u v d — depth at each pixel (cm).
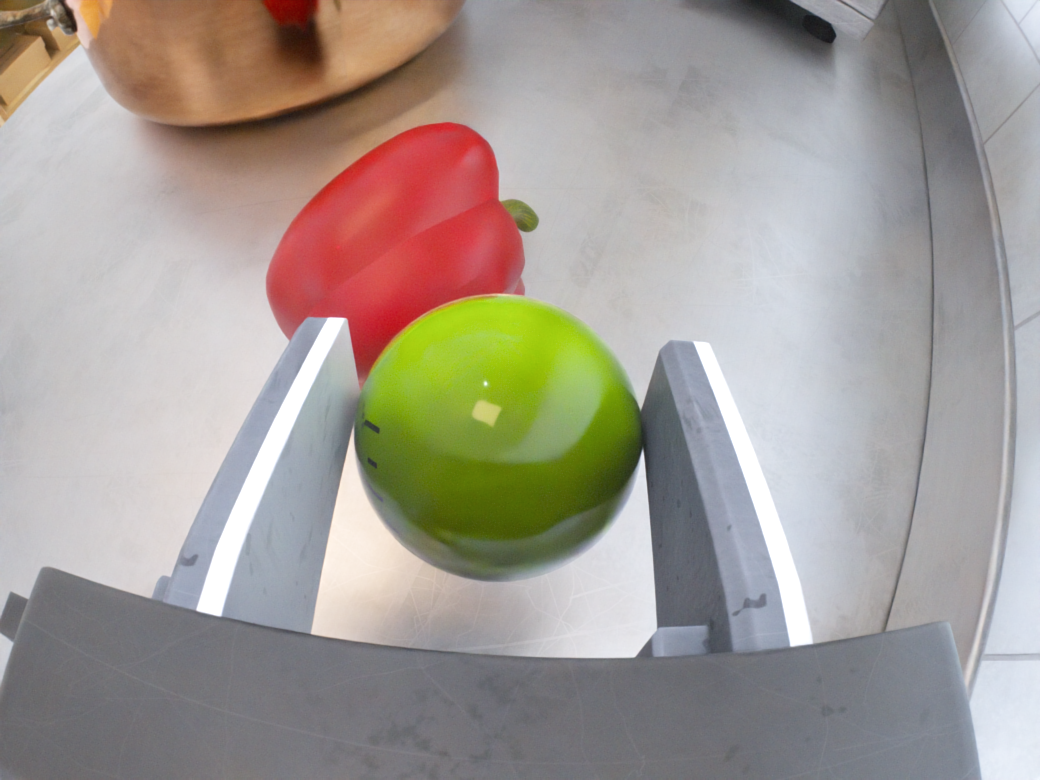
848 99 31.1
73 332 19.9
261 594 6.1
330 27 19.2
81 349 19.7
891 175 28.8
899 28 38.7
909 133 31.2
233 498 6.1
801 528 20.5
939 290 25.1
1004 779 8.9
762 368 22.7
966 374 20.6
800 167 27.4
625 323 22.6
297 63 20.1
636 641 18.6
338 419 9.4
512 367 8.5
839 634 19.2
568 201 24.4
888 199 27.9
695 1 32.6
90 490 17.9
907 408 23.1
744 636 5.3
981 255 21.5
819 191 27.0
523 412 8.3
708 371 8.8
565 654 18.2
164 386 19.7
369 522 19.0
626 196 24.9
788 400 22.4
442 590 18.5
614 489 9.1
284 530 6.9
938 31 30.0
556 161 25.1
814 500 21.0
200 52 17.6
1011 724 10.1
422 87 26.1
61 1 14.3
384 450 8.8
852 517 20.9
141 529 17.7
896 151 29.9
